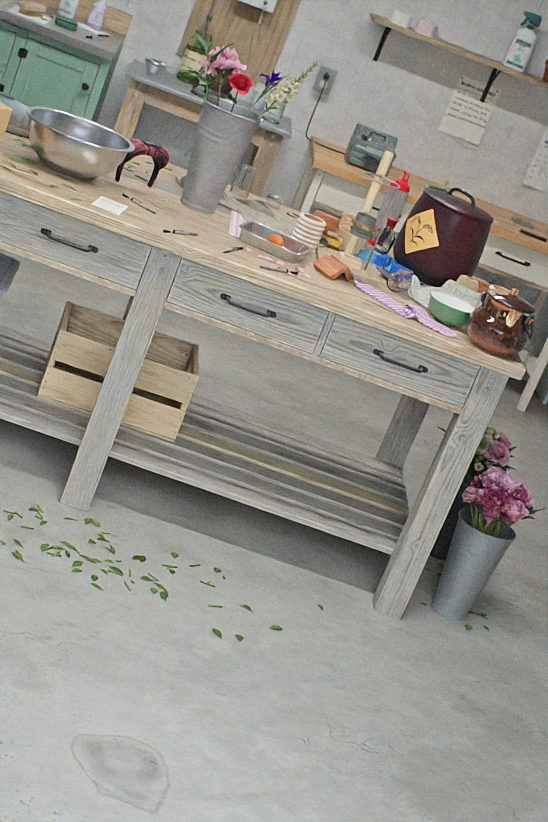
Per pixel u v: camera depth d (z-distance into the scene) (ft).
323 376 23.930
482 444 18.563
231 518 17.972
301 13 25.912
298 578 17.179
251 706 14.371
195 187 17.086
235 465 17.755
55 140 16.047
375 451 21.747
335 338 16.151
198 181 17.052
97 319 18.251
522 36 25.625
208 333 23.794
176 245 15.736
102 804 12.225
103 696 13.623
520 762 15.250
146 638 14.798
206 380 21.868
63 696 13.397
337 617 16.661
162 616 15.296
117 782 12.558
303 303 16.034
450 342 16.048
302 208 25.040
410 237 17.810
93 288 23.747
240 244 16.528
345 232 17.837
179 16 25.934
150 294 15.999
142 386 17.469
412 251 17.780
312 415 22.148
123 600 15.303
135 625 14.945
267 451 18.503
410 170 26.732
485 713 15.907
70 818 11.922
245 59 26.087
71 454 17.969
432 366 16.243
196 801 12.715
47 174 16.257
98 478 16.640
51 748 12.651
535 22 25.571
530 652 17.624
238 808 12.839
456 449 16.522
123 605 15.213
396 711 15.274
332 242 17.635
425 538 16.846
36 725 12.865
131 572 15.891
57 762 12.509
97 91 24.367
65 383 17.419
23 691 13.245
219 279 15.957
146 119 26.473
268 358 23.752
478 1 25.840
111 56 24.106
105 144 16.940
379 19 25.290
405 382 16.299
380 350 16.182
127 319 16.084
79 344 17.275
